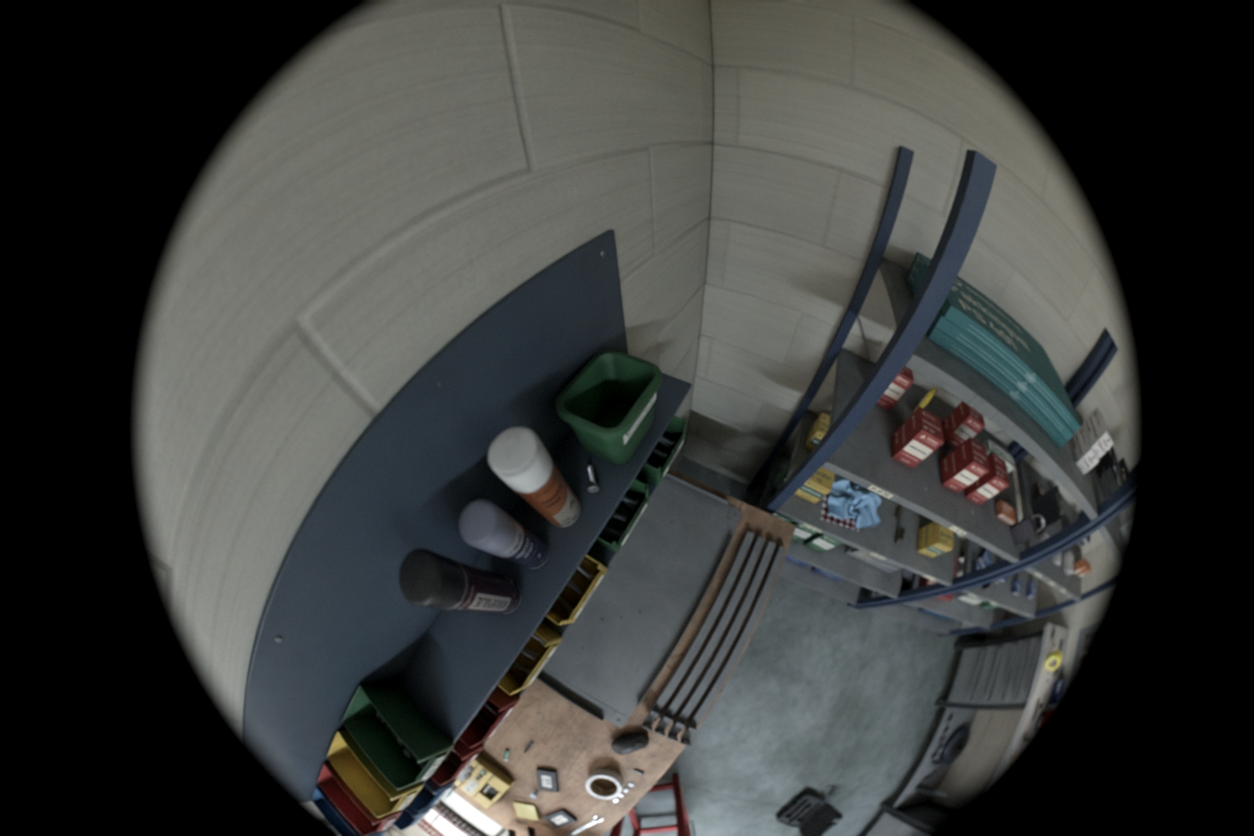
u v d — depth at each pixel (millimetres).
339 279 145
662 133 396
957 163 209
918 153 273
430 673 309
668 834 554
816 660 1196
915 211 397
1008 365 235
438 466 313
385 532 257
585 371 483
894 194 387
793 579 1418
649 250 569
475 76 119
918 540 754
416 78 79
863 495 855
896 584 966
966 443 464
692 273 841
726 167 614
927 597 772
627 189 413
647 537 903
